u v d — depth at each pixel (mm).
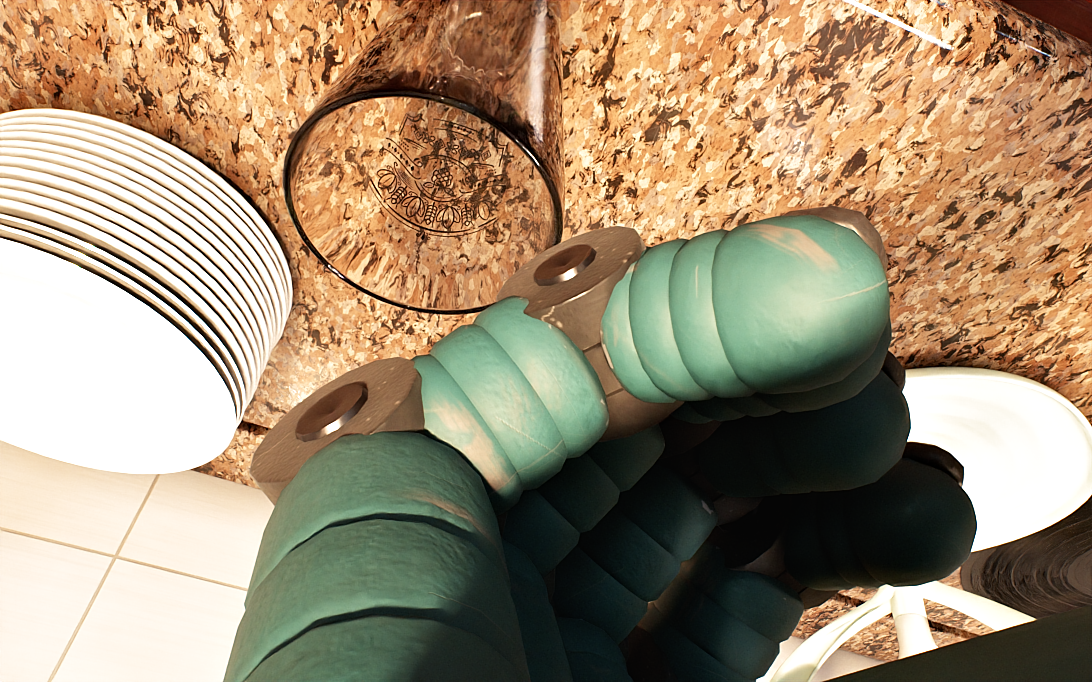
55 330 389
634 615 81
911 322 452
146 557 638
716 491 83
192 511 674
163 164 388
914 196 386
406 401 50
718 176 391
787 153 377
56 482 649
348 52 363
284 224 451
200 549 657
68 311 376
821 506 82
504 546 65
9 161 359
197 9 356
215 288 388
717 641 84
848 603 743
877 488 78
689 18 332
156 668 592
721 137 374
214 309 389
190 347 368
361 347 530
